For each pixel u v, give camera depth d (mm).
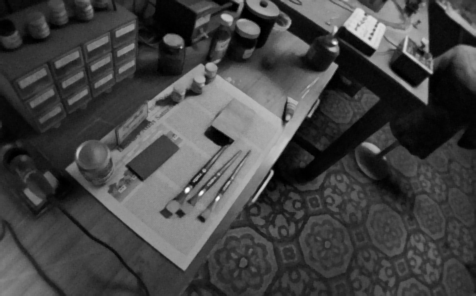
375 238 1408
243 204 480
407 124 1336
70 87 427
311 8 949
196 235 421
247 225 1239
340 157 1267
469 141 1205
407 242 1458
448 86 1101
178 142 507
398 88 874
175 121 531
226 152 527
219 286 1050
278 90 681
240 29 618
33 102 369
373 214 1497
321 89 743
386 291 1243
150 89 559
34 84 370
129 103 524
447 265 1451
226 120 543
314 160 1387
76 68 411
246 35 623
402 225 1518
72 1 432
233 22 798
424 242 1497
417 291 1292
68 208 382
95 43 409
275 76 710
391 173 1739
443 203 1749
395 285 1277
